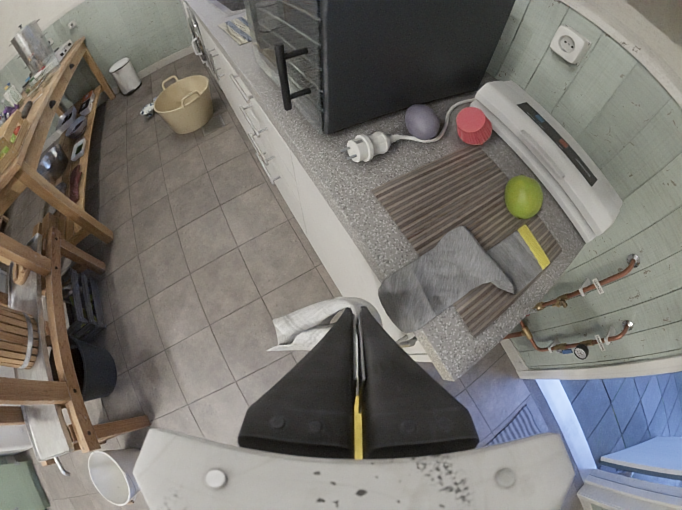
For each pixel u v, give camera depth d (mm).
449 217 383
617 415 941
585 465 838
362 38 279
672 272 306
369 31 272
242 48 582
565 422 974
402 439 65
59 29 927
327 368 96
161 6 1506
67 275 1002
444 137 451
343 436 67
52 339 645
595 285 513
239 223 1376
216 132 1641
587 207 349
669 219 288
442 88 450
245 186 1466
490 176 419
